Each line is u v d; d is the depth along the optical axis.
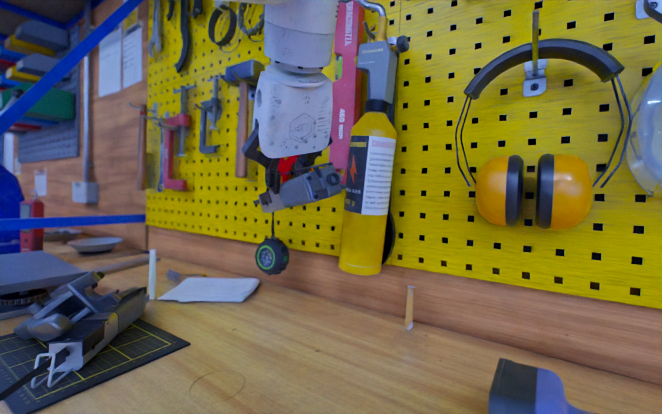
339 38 0.569
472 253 0.475
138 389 0.339
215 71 0.830
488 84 0.462
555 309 0.433
